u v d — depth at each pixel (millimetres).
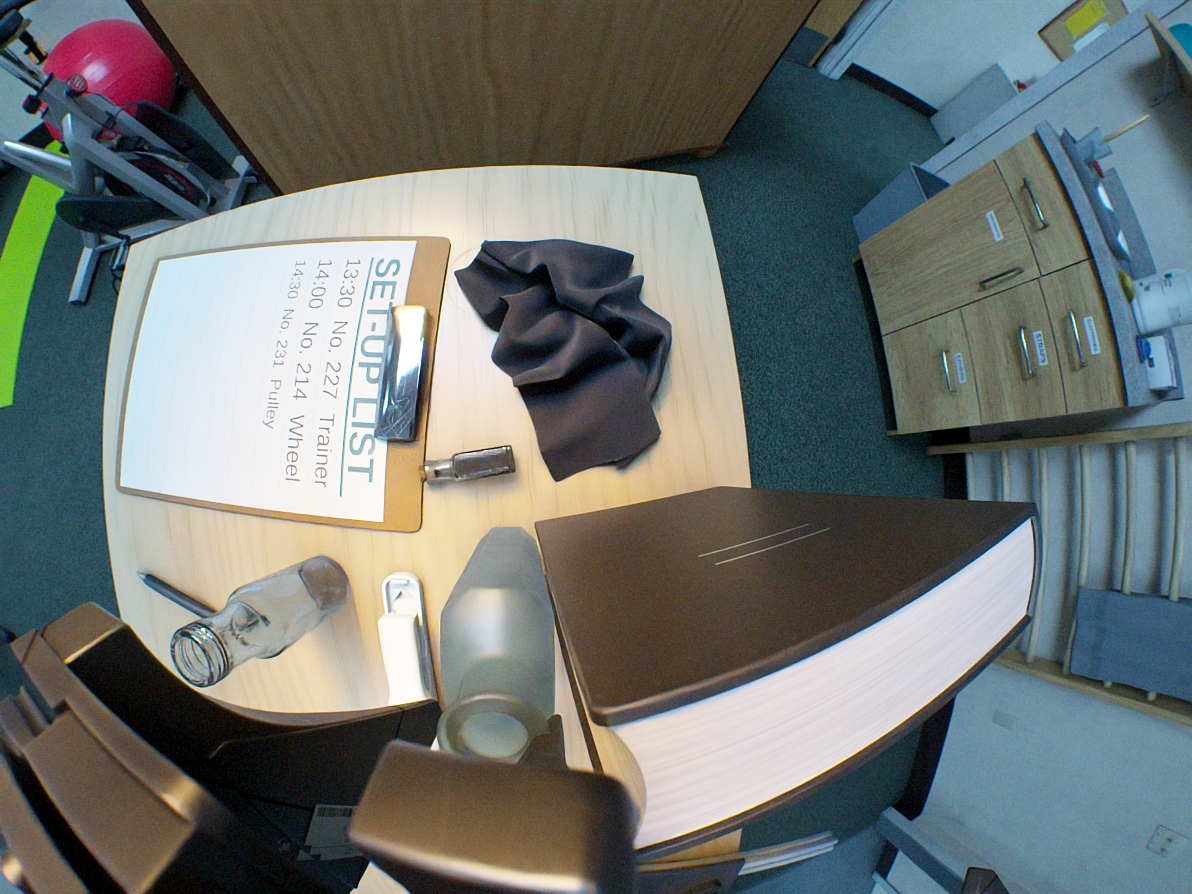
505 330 252
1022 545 73
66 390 772
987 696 907
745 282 1169
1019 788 613
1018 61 847
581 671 64
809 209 1253
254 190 950
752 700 56
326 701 234
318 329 252
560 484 275
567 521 247
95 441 796
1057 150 370
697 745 54
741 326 1152
